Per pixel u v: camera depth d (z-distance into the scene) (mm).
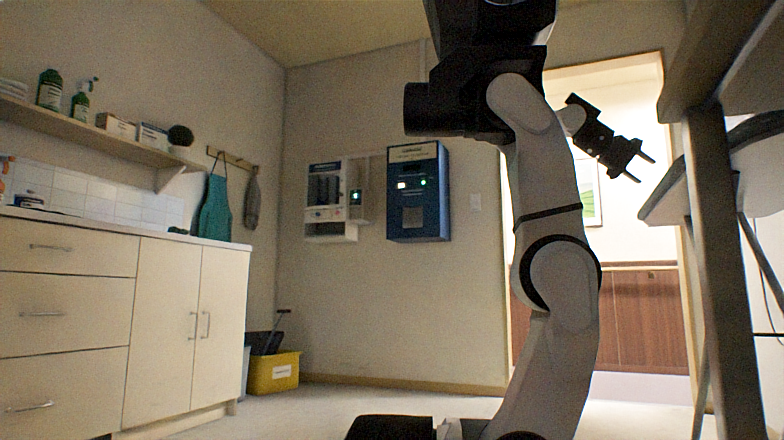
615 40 2770
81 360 1542
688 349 2447
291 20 3075
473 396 2695
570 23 2894
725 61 375
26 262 1406
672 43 2645
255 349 2889
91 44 2187
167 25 2621
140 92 2424
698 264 454
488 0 712
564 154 829
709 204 439
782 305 1031
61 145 2027
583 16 2870
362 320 3095
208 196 2769
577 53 2845
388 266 3089
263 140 3385
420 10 2961
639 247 3700
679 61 399
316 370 3163
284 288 3376
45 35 1994
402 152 2917
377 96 3349
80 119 1922
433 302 2928
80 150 2104
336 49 3429
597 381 3200
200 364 2023
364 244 3186
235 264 2273
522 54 884
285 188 3526
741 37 340
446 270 2931
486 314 2789
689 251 2439
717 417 424
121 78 2325
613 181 3858
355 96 3423
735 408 405
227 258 2224
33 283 1420
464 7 887
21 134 1881
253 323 3149
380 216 3176
